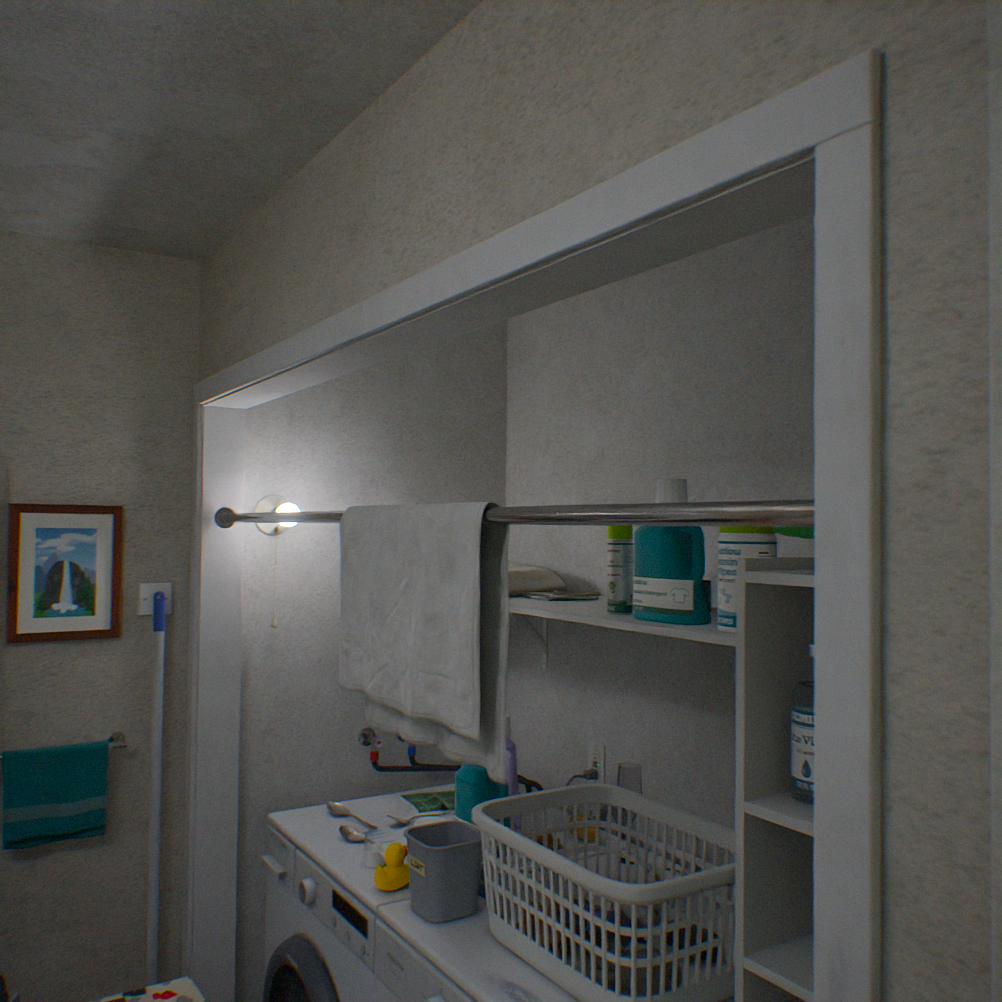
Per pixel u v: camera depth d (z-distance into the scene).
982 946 0.615
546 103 1.078
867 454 0.684
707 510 0.900
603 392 2.520
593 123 1.000
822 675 0.713
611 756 2.452
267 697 2.502
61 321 2.244
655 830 1.782
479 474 2.878
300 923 2.200
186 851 2.350
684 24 0.882
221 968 2.364
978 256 0.629
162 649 2.290
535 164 1.094
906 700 0.666
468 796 2.100
